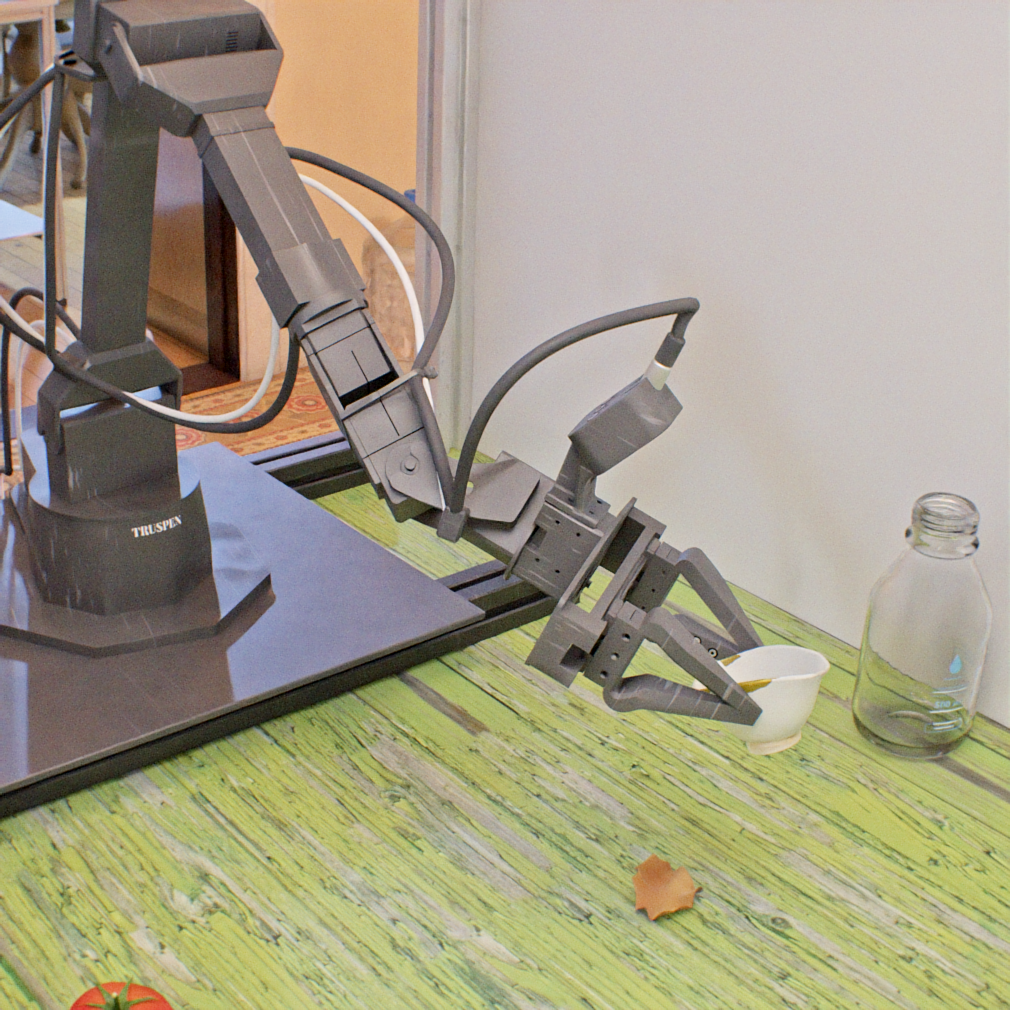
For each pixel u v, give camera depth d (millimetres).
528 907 902
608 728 1078
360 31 3898
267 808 980
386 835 960
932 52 996
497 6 1321
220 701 1006
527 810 989
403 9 3959
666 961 862
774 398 1188
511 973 850
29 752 942
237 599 1110
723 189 1175
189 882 910
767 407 1196
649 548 846
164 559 1084
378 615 1115
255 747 1042
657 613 773
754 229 1161
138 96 859
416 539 1330
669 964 859
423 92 1365
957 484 1072
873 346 1100
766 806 999
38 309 4520
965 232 1014
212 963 846
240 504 1272
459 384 1474
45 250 962
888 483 1121
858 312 1103
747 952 869
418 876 925
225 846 943
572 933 882
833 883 927
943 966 858
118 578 1073
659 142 1214
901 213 1051
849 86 1057
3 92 6654
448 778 1018
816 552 1193
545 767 1033
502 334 1429
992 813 993
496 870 933
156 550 1078
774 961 863
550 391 1396
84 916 875
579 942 875
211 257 3983
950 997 834
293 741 1050
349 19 3864
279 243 847
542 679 1133
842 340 1122
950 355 1049
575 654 773
